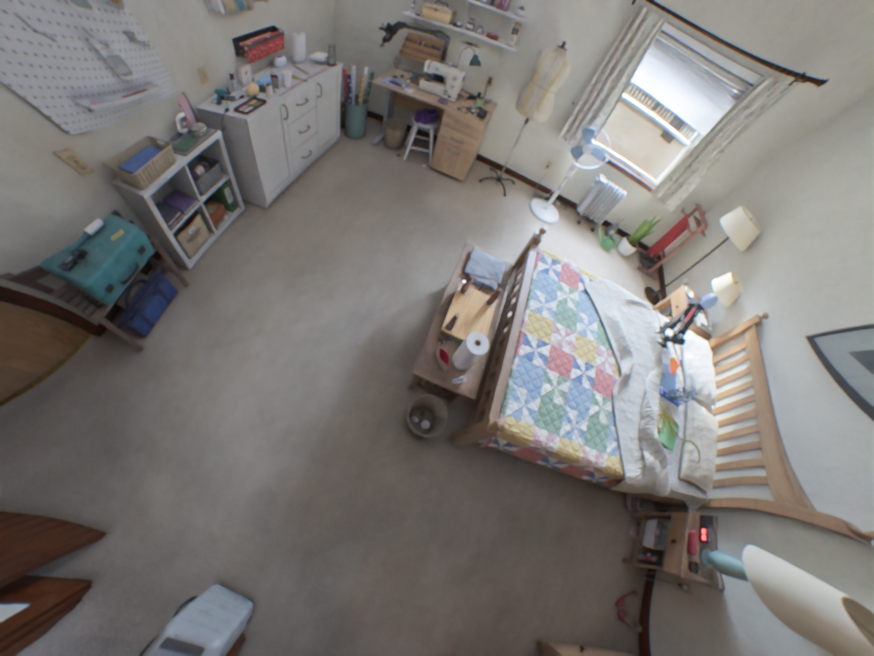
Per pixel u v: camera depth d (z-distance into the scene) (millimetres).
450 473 1911
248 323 2007
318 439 1809
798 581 1041
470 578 1636
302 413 1852
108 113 1194
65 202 1192
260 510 1538
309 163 2784
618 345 1911
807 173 1742
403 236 2680
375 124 3381
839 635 975
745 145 2041
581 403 1675
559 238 3218
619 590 1732
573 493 2029
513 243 2987
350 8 2302
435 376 1696
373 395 2017
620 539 1930
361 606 1427
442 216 2910
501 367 1640
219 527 1419
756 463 1413
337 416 1900
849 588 1092
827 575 1122
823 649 1107
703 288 2631
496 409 1519
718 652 1282
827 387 1279
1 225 1081
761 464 1382
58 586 1098
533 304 1904
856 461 1148
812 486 1205
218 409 1717
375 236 2605
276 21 1841
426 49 2519
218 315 1971
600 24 1836
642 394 1804
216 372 1809
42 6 1015
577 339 1872
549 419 1583
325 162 2885
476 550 1725
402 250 2607
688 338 2053
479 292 1941
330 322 2166
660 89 2022
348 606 1409
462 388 1704
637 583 1775
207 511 1438
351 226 2593
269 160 2162
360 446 1855
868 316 1273
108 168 1299
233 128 1778
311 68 2155
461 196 3115
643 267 3374
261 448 1696
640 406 1760
